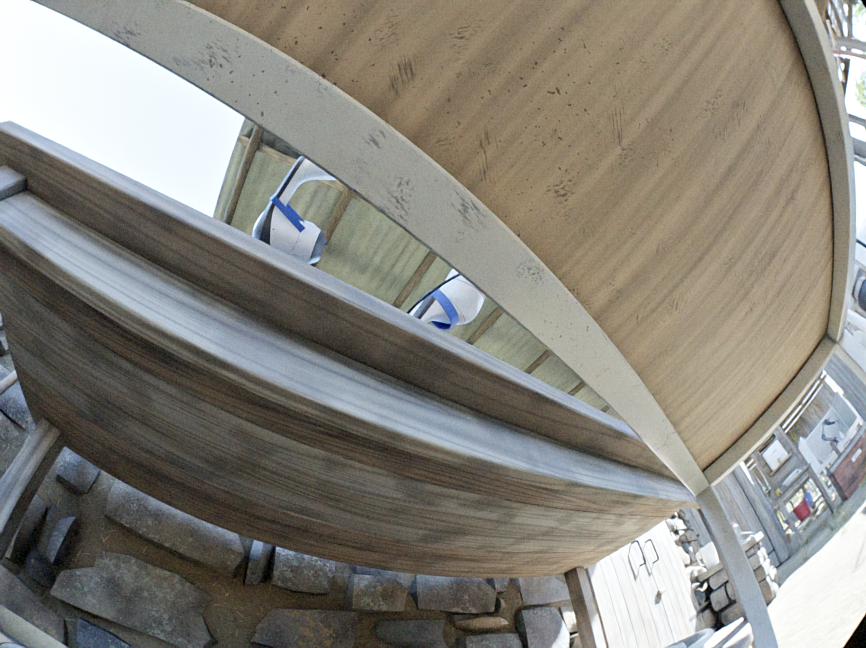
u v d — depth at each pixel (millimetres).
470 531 577
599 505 572
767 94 98
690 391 238
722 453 328
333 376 304
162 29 85
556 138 140
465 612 733
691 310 190
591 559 836
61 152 226
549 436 420
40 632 163
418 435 300
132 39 85
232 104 106
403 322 334
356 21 114
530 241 168
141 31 84
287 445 420
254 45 95
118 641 301
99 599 340
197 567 561
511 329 2576
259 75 101
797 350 226
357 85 130
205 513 563
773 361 230
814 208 132
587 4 101
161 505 593
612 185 150
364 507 509
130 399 388
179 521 586
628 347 206
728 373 230
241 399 377
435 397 360
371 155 119
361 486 472
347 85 130
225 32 90
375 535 576
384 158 120
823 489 1069
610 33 107
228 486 490
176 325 245
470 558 675
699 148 131
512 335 2590
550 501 530
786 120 102
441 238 136
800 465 1652
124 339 334
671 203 151
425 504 505
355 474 454
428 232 135
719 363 222
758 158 125
